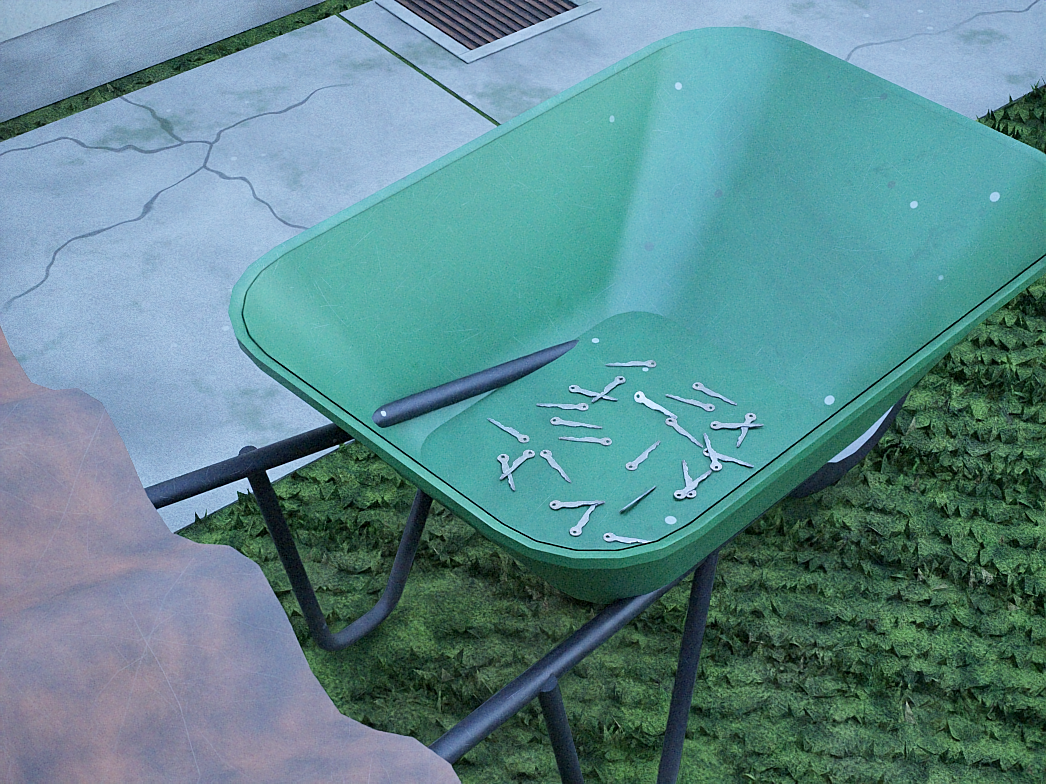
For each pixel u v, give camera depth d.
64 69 3.256
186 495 1.940
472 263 2.155
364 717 2.217
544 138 2.201
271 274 1.974
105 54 3.294
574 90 2.229
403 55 3.396
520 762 2.191
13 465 0.469
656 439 2.116
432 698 2.264
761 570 2.425
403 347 2.106
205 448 2.598
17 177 3.102
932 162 2.179
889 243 2.179
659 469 2.079
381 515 2.503
